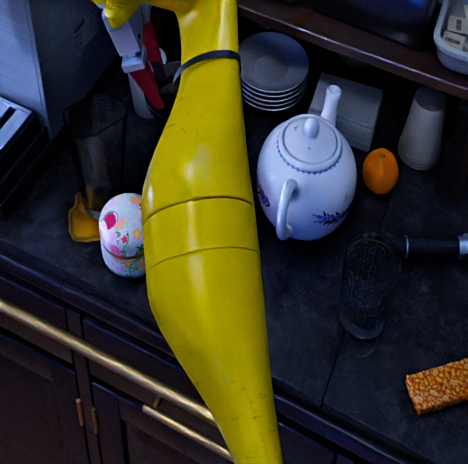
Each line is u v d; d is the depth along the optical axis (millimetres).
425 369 1033
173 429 1231
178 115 574
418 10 1115
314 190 1070
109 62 1329
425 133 1219
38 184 1197
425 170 1257
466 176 1190
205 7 611
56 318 1203
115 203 1068
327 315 1076
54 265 1107
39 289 1199
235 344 520
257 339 532
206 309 521
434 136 1223
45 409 1405
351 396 1003
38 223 1150
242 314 527
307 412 1012
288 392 1018
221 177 544
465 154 1168
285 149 1085
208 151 547
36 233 1139
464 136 1309
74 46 1206
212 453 1217
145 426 1268
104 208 1073
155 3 618
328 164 1074
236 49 595
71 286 1114
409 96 1318
